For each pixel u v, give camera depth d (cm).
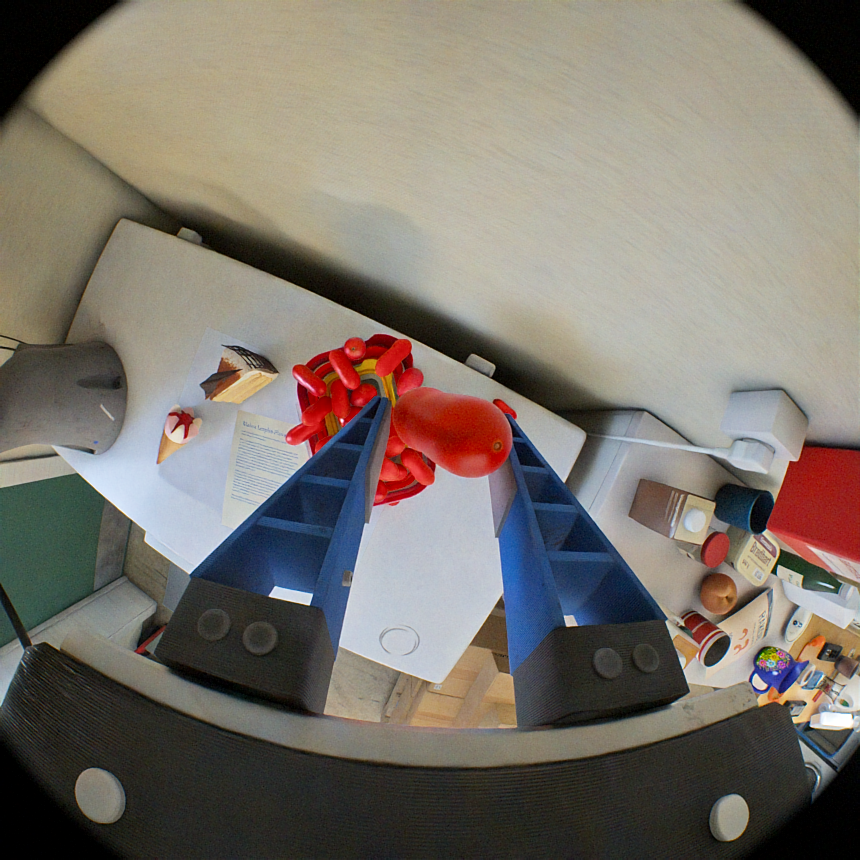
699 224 14.9
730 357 24.6
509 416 9.5
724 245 14.9
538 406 55.6
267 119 21.7
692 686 154.1
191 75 15.9
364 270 55.5
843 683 57.0
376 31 11.1
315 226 44.2
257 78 16.3
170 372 52.9
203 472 54.0
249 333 53.1
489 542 56.2
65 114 20.6
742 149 8.8
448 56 11.9
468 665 106.4
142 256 51.2
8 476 44.9
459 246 33.8
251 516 5.0
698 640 45.5
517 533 6.3
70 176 34.3
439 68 12.9
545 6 7.3
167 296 52.0
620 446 53.7
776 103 5.6
